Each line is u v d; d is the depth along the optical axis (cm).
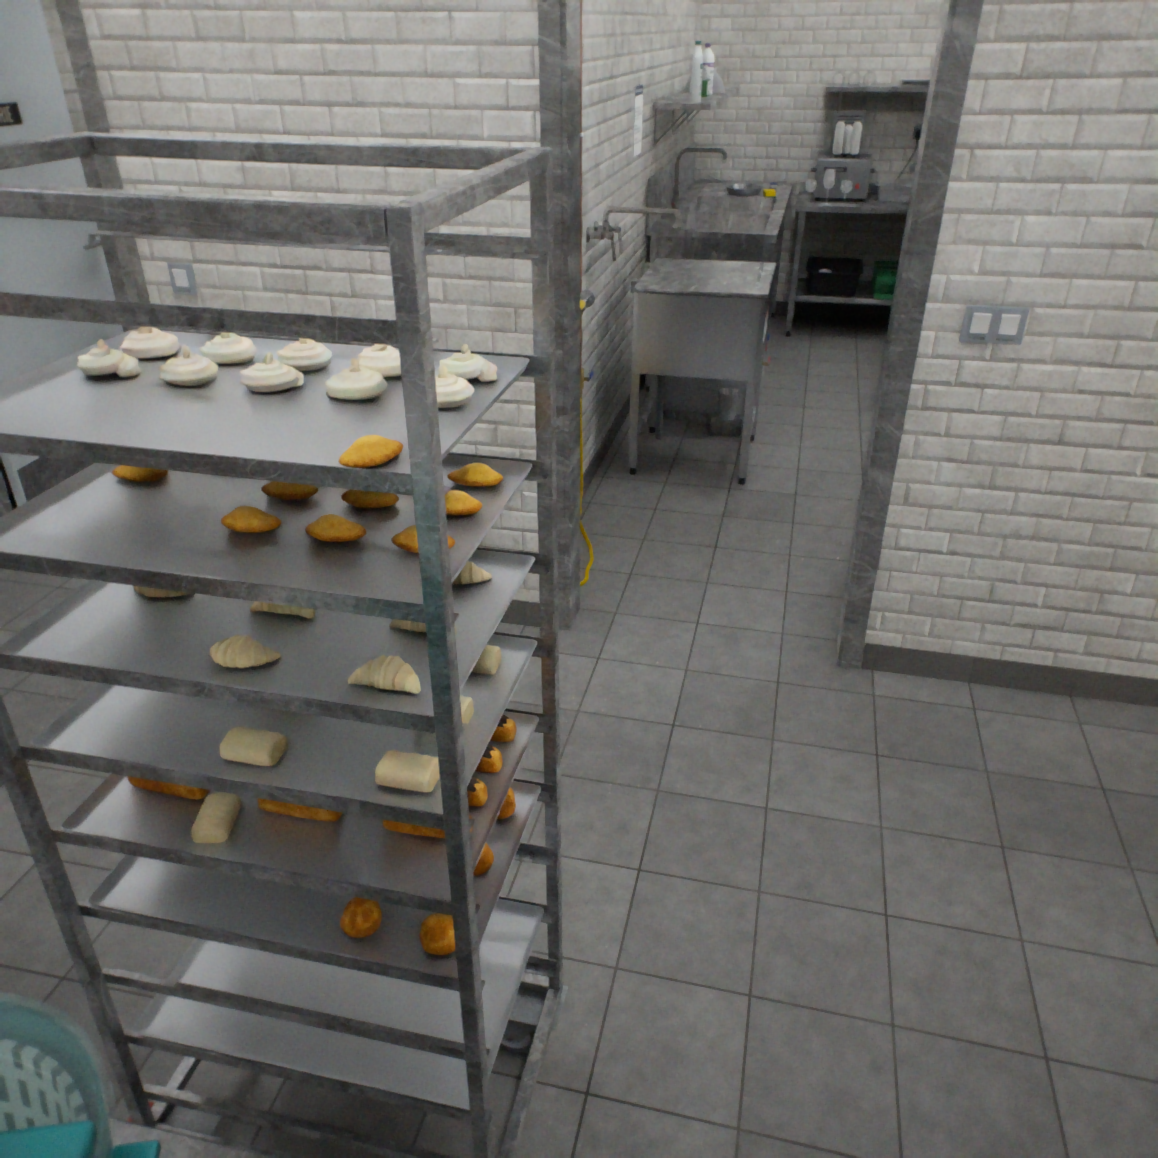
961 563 294.6
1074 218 243.3
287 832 138.2
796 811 261.9
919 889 238.4
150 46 275.9
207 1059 157.1
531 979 195.0
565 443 305.3
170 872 151.8
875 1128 187.5
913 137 634.9
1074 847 250.8
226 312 90.4
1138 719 296.8
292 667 121.5
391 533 120.5
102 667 118.9
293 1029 161.6
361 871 131.8
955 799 266.0
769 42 631.9
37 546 117.6
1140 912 232.9
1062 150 237.0
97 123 289.8
